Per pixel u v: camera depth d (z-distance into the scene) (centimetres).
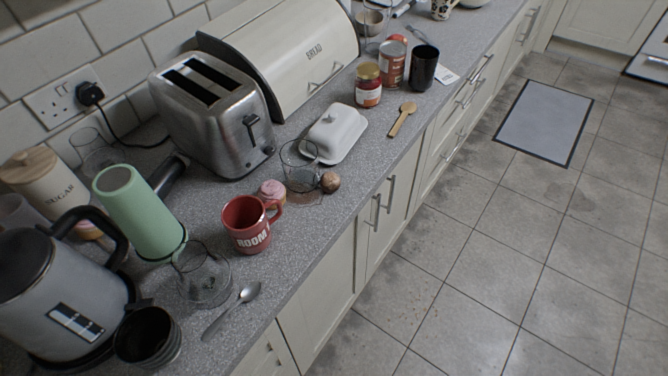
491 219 183.9
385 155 89.8
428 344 148.1
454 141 176.5
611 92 241.7
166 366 61.6
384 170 86.9
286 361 103.3
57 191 75.4
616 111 230.2
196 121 73.8
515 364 142.8
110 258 66.8
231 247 75.2
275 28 95.9
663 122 222.9
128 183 53.2
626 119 225.5
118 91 90.0
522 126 223.3
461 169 204.7
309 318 106.2
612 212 184.4
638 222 180.5
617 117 226.8
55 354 57.3
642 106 232.4
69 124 84.2
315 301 103.7
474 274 166.1
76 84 80.7
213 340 64.0
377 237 128.5
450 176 201.8
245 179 86.4
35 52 73.0
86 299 56.2
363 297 160.9
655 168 201.1
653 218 181.6
